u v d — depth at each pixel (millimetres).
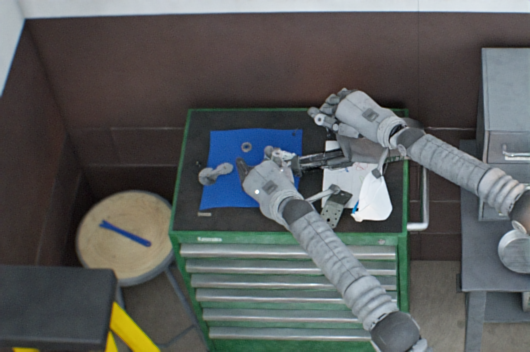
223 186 3162
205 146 3250
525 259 3214
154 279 4114
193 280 3243
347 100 3042
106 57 3230
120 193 3544
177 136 3543
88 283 2029
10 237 2994
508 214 2735
